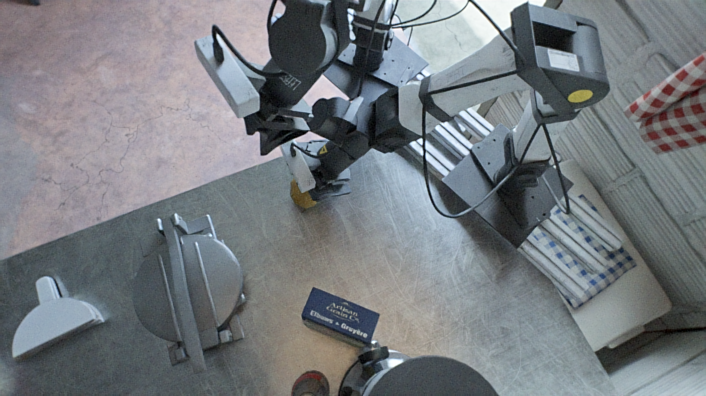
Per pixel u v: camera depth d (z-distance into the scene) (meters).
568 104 0.529
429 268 0.847
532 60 0.464
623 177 1.051
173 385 0.748
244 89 0.423
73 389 0.738
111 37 2.012
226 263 0.787
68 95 1.892
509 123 1.389
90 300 0.790
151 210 0.857
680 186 0.915
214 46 0.417
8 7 2.039
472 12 2.189
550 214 0.852
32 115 1.848
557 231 0.857
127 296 0.796
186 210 0.861
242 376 0.760
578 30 0.512
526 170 0.748
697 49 0.782
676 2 0.784
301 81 0.483
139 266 0.817
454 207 0.895
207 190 0.878
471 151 0.898
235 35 2.056
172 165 1.804
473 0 0.486
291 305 0.807
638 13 0.858
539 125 0.598
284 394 0.753
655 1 0.820
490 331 0.811
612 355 1.106
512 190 0.844
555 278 0.841
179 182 1.779
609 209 1.127
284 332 0.789
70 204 1.720
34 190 1.732
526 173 0.746
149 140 1.838
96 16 2.049
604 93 0.509
